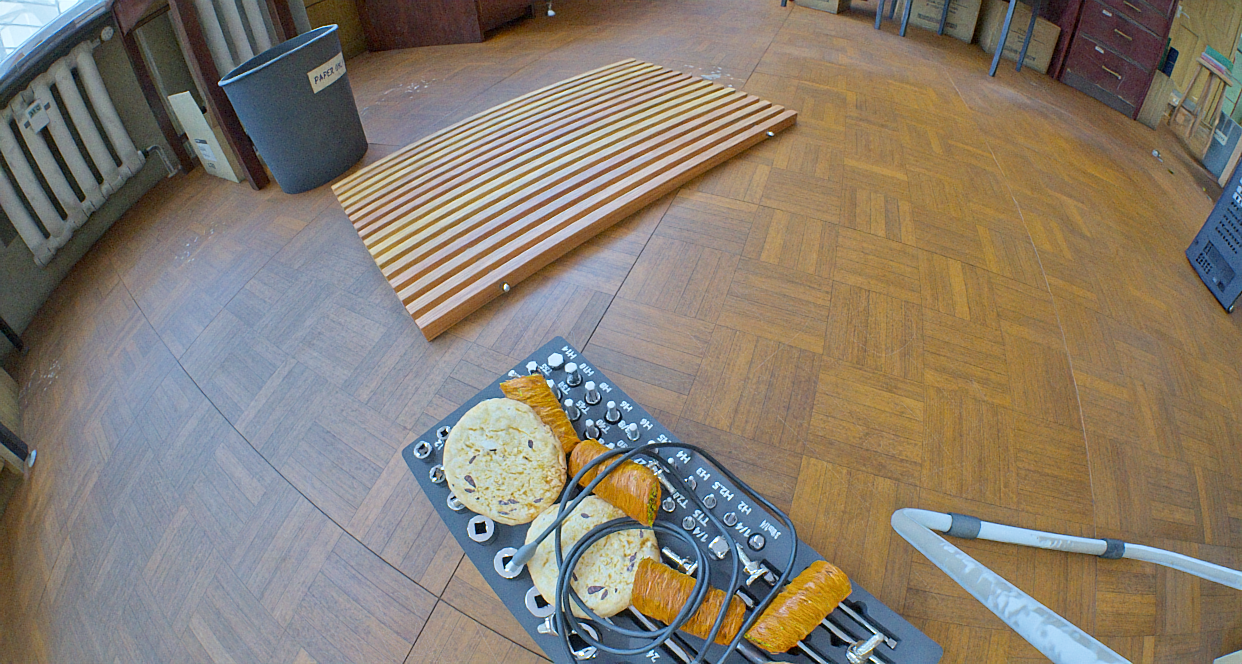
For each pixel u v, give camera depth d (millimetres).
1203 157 1125
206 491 358
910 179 709
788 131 820
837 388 441
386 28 1471
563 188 654
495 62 1209
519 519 319
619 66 1043
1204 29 1392
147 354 498
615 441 378
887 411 418
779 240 598
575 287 551
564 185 660
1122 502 299
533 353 443
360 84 1255
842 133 821
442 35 1427
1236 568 166
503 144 776
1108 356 431
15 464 274
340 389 458
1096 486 321
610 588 281
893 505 353
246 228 714
